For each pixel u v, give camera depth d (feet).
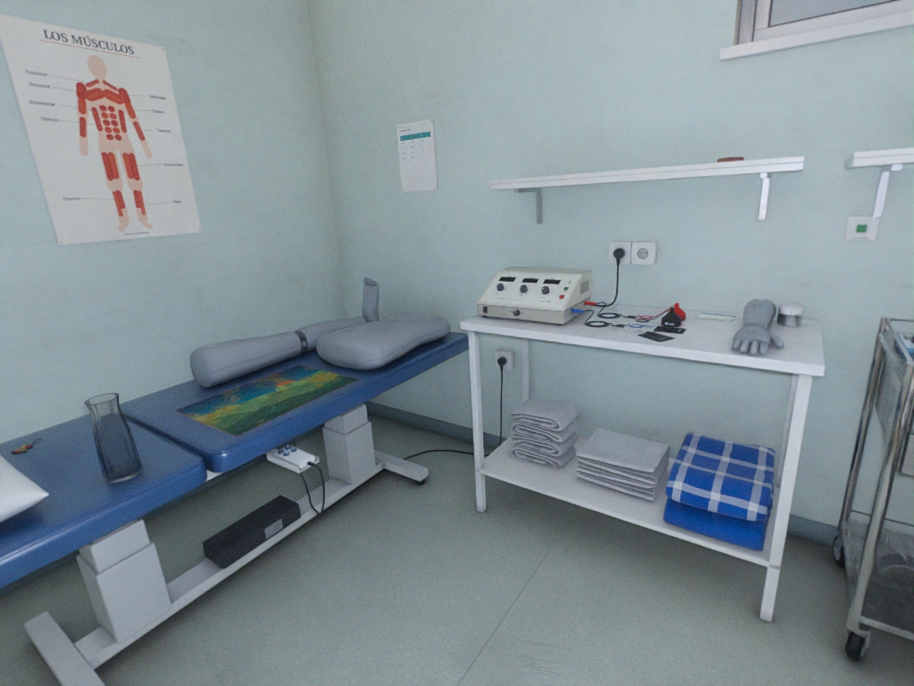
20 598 5.329
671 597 4.860
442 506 6.502
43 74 5.147
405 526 6.146
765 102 4.716
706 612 4.667
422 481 7.006
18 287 5.199
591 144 5.758
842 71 4.345
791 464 4.065
